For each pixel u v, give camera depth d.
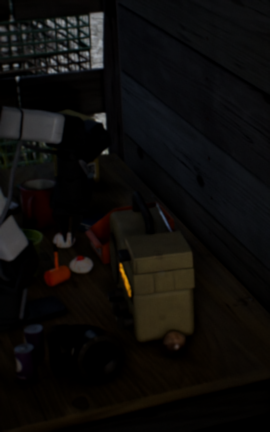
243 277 2.330
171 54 2.565
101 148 2.167
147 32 2.714
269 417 2.000
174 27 2.517
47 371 1.899
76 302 2.141
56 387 1.850
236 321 2.052
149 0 2.662
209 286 2.192
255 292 2.276
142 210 2.067
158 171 2.796
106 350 1.905
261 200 2.173
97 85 3.298
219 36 2.259
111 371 1.857
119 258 2.073
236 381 1.873
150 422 1.871
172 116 2.625
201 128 2.443
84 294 2.172
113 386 1.848
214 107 2.347
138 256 1.917
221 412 1.920
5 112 1.929
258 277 2.248
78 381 1.866
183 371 1.888
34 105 3.244
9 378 1.882
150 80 2.748
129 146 3.017
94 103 3.312
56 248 2.198
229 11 2.154
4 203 1.974
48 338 2.009
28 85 3.219
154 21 2.649
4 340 2.006
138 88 2.857
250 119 2.166
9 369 1.910
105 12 3.057
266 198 2.147
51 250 2.375
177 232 2.012
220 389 1.866
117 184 2.744
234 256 2.363
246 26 2.084
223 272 2.252
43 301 2.126
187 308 1.965
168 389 1.835
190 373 1.881
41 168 2.868
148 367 1.903
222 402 1.914
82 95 3.290
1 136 1.933
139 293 1.932
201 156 2.470
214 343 1.976
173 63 2.561
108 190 2.706
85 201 2.171
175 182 2.683
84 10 3.212
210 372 1.882
